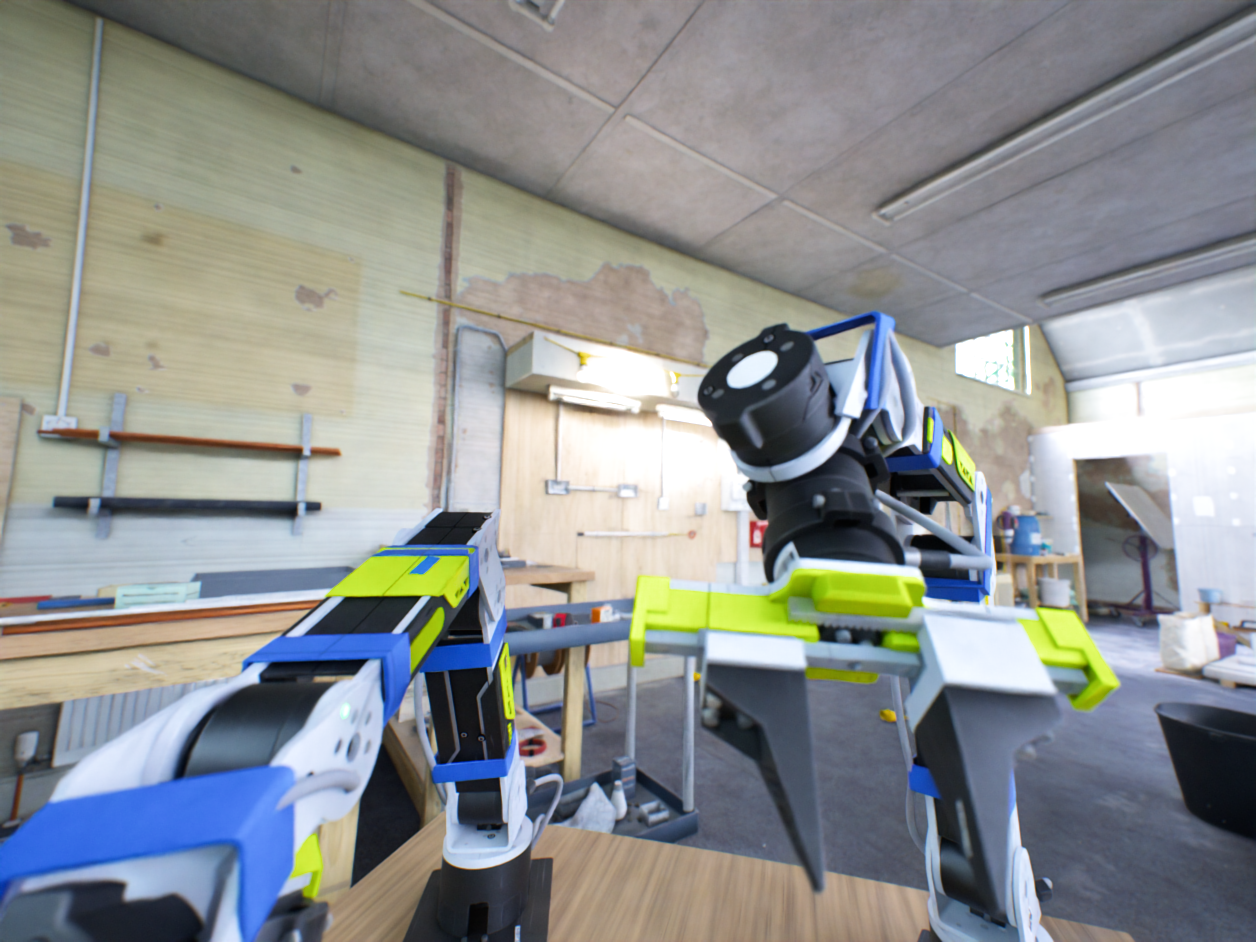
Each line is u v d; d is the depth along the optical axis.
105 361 2.418
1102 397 8.210
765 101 2.816
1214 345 7.240
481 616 0.480
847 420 0.271
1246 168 3.405
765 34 2.455
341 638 0.308
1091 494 8.226
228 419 2.625
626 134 3.052
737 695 0.201
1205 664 4.693
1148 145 3.185
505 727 0.553
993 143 3.134
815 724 3.120
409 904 0.649
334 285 2.911
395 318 3.065
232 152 2.721
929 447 0.368
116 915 0.175
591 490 3.672
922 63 2.610
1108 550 8.034
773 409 0.242
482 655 0.501
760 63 2.598
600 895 0.660
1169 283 4.896
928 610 0.228
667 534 3.982
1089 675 0.227
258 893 0.197
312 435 2.804
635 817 1.842
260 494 2.671
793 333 0.268
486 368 3.336
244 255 2.710
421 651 0.333
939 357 6.507
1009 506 7.009
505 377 3.399
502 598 0.518
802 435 0.256
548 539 3.468
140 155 2.537
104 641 1.056
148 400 2.481
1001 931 0.504
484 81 2.732
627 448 3.864
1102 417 8.192
